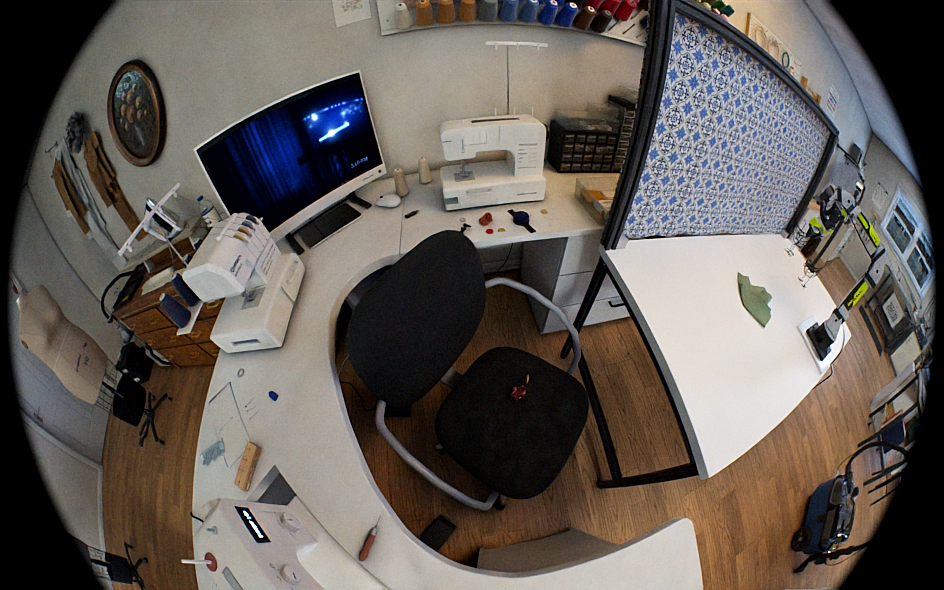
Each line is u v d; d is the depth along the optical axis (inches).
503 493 27.09
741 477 31.19
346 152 34.73
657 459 38.85
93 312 37.21
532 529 34.74
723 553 22.33
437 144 43.80
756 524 22.89
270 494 24.00
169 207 35.70
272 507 13.49
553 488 38.85
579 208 37.44
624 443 41.99
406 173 47.25
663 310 25.03
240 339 22.82
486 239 33.76
